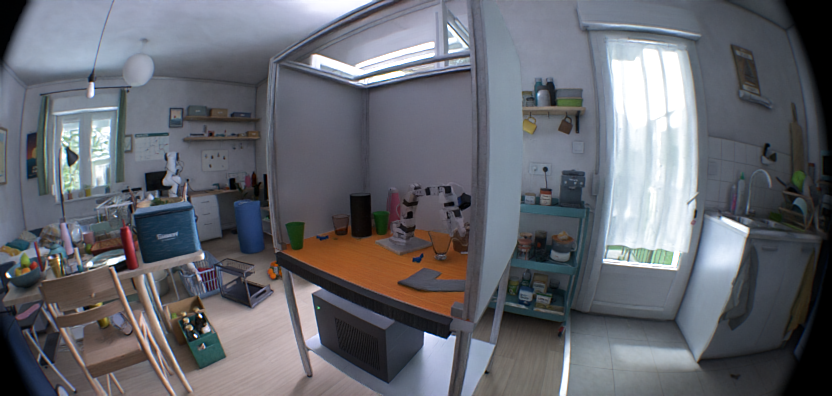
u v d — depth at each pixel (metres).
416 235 1.172
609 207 1.363
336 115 1.191
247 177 3.695
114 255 0.585
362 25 2.318
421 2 1.896
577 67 1.372
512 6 1.529
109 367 0.332
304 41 0.703
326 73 1.071
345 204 1.304
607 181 1.355
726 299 0.518
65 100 0.965
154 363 0.521
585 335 1.250
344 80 1.167
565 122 1.366
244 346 1.196
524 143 1.691
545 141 1.602
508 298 1.661
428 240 1.096
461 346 0.546
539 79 1.488
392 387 0.829
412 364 0.966
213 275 1.696
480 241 0.476
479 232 0.475
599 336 1.200
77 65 0.889
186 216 0.834
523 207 1.383
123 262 0.570
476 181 0.467
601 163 1.380
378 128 1.333
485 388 0.999
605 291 1.425
